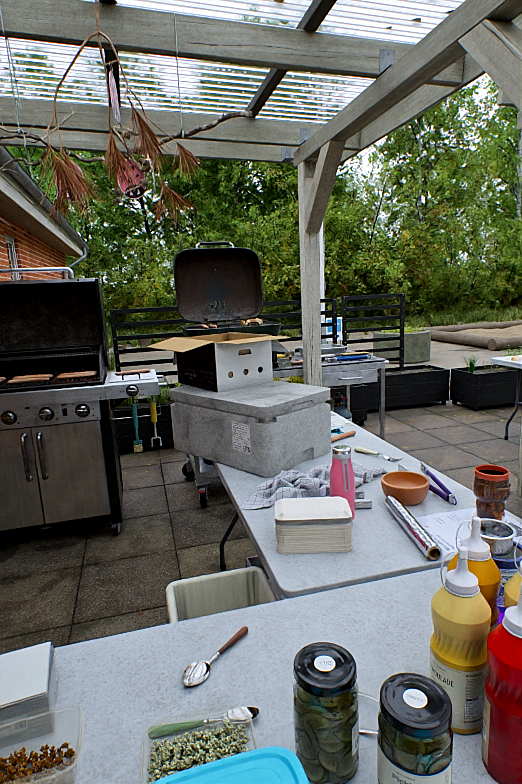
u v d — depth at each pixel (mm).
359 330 5729
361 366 3401
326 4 1736
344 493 1408
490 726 676
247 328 3157
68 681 892
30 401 2656
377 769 657
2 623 2227
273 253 15756
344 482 1397
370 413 5523
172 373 4871
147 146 1471
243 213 19249
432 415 5321
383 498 1583
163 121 2710
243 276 3814
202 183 18759
